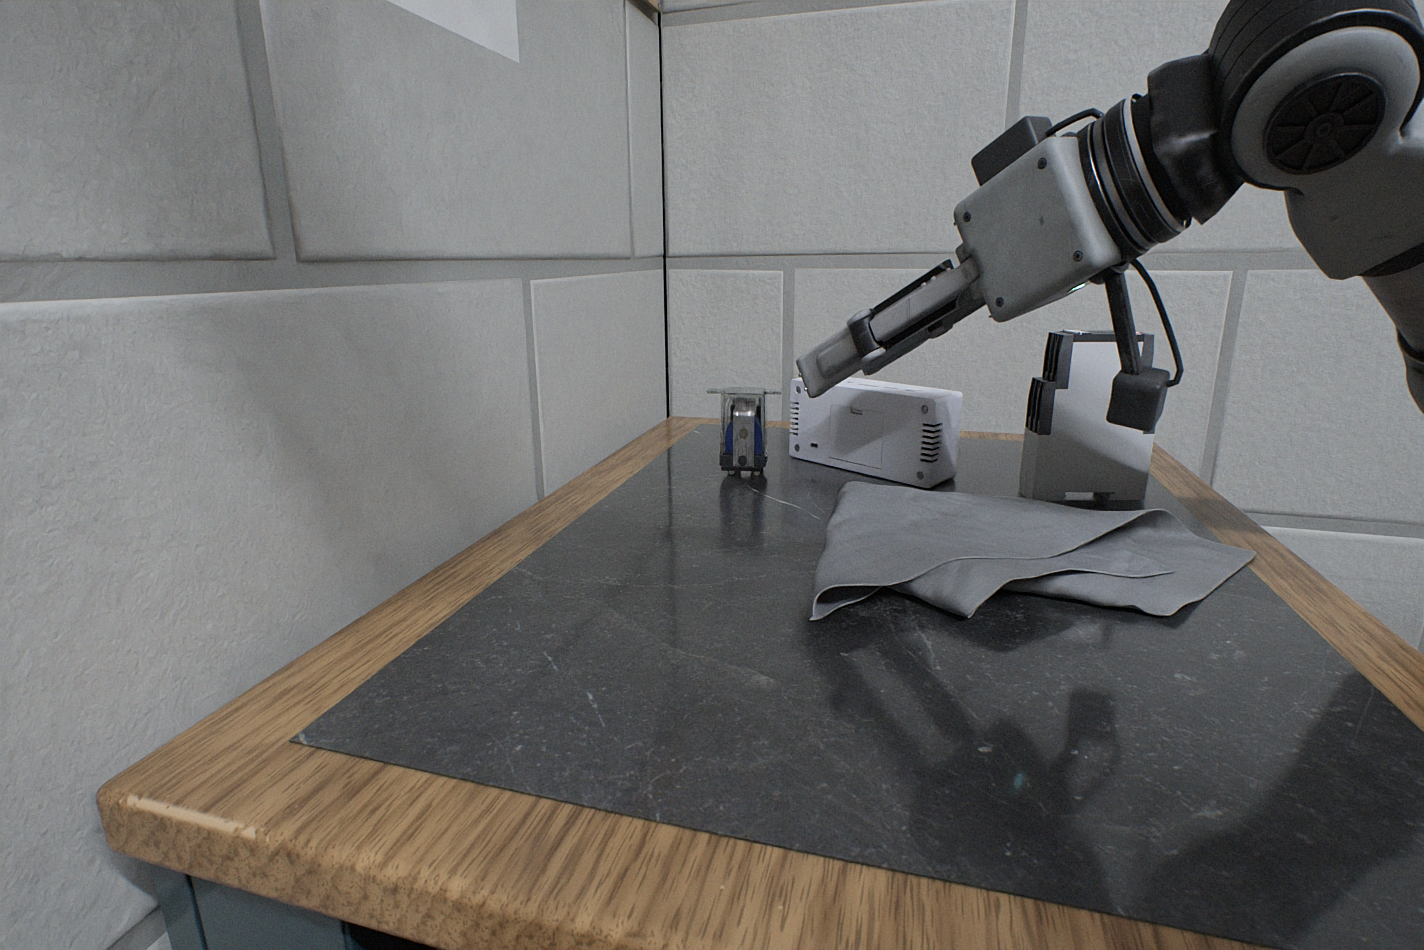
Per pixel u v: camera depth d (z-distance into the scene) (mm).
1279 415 713
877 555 389
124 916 285
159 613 291
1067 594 367
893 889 204
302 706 293
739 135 791
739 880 208
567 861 216
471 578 410
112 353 268
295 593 358
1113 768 249
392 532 424
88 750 268
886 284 788
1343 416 698
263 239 329
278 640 350
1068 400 502
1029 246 353
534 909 202
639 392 801
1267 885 202
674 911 199
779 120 776
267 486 338
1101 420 506
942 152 739
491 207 500
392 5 395
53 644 255
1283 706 282
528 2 528
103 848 276
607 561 429
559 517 505
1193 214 330
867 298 797
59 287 252
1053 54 692
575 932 198
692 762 257
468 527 499
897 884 206
